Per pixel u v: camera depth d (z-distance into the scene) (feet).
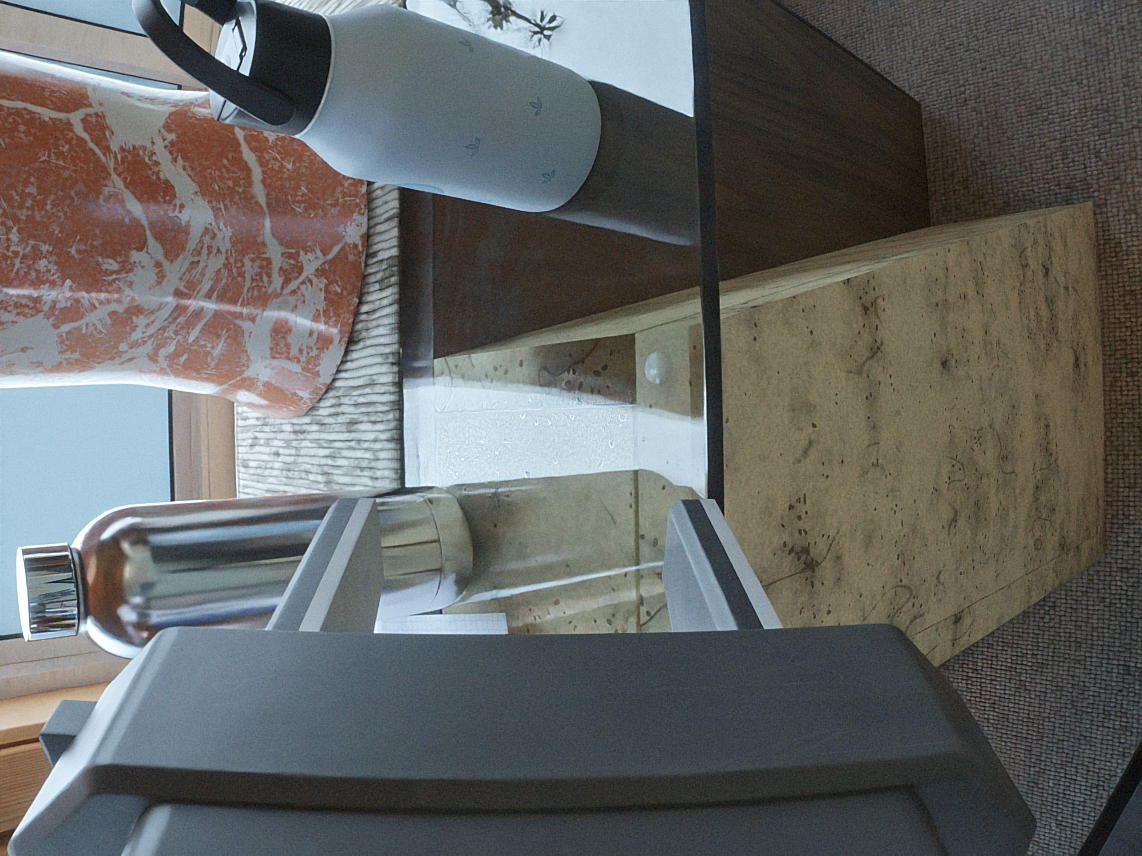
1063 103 2.774
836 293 1.333
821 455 1.289
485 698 0.270
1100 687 2.717
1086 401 2.536
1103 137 2.675
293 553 1.136
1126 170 2.623
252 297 1.532
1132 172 2.608
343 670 0.279
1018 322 2.016
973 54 3.023
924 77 3.190
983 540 1.807
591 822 0.233
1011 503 1.952
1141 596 2.620
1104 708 2.703
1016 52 2.892
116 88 1.406
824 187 2.558
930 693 0.276
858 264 1.672
